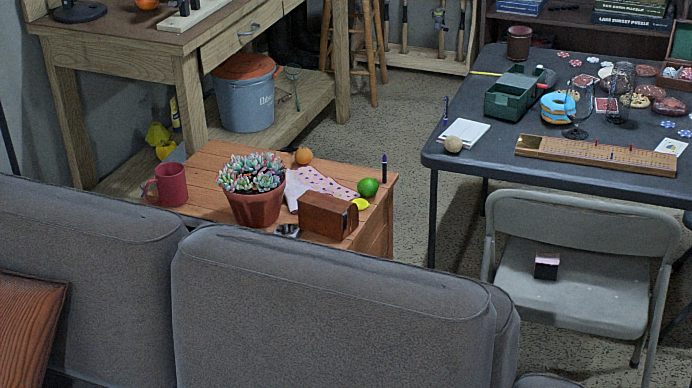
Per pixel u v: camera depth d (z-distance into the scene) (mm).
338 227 2091
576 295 2143
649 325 2287
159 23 2594
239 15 2767
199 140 2755
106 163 3253
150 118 3473
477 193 3415
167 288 1680
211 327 1609
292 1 3160
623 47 4053
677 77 2570
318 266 1536
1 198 1774
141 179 3155
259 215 2137
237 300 1561
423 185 3479
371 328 1463
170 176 2222
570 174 2154
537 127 2378
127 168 3229
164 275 1665
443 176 3536
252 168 2118
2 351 1657
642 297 2125
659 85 2576
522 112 2425
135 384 1758
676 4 3856
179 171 2296
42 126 2880
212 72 3355
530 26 4183
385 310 1453
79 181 3039
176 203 2269
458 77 4388
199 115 2725
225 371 1637
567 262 2263
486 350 1464
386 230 2434
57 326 1785
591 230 1958
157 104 3501
